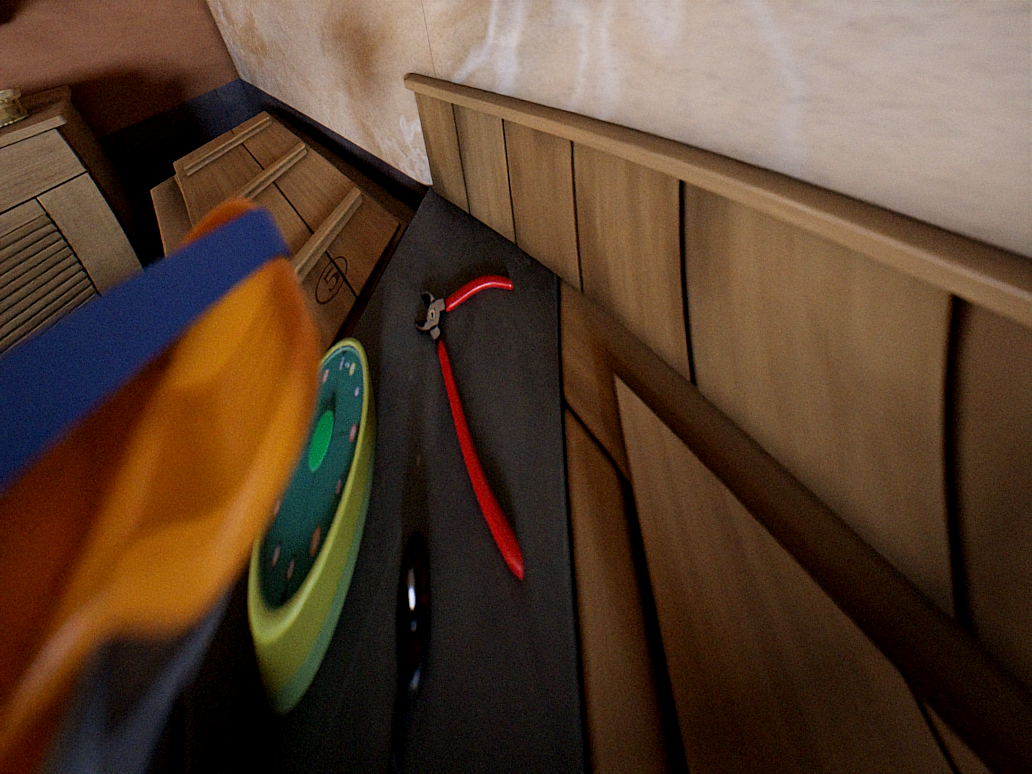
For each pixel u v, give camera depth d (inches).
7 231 26.87
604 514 10.40
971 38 6.32
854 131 7.38
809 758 8.75
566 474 11.20
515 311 13.76
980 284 6.71
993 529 8.75
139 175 42.25
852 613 9.86
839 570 10.16
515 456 11.09
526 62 12.07
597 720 9.07
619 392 11.57
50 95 33.82
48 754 3.17
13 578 2.86
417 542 10.27
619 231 11.54
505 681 9.33
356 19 19.85
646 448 10.81
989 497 8.55
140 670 3.53
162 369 3.63
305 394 3.44
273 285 4.04
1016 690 9.66
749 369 10.44
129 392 3.57
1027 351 7.31
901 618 9.91
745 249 9.14
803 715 8.94
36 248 27.91
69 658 2.96
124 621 2.94
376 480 11.24
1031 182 6.69
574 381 12.08
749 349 10.19
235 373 3.53
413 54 17.00
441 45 15.14
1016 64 6.25
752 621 9.41
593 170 11.31
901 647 9.71
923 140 7.00
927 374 8.17
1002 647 9.58
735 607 9.49
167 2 43.58
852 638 9.44
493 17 12.38
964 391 8.01
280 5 28.04
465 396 12.08
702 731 8.79
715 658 9.16
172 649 3.79
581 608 9.70
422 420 11.86
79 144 30.46
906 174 7.29
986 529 8.82
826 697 9.06
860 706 9.06
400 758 9.08
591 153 11.10
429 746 9.13
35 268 27.95
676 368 12.12
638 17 8.90
